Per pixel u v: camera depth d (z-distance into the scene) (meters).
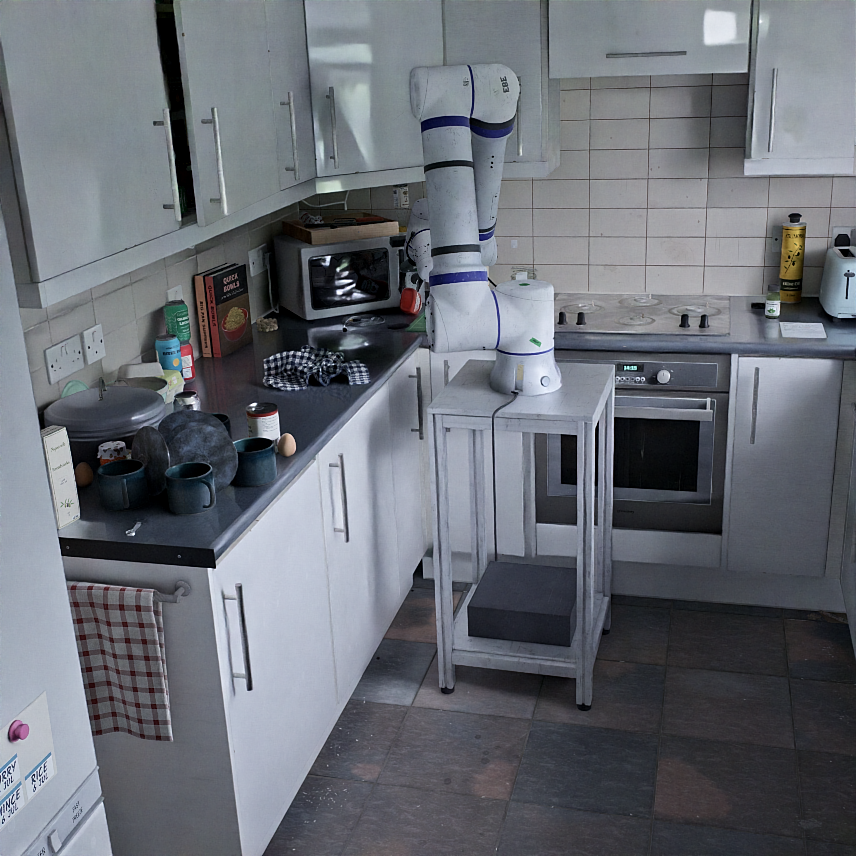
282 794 2.549
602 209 3.851
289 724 2.573
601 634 3.280
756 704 3.095
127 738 2.301
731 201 3.736
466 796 2.773
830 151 3.311
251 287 3.737
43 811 1.518
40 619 1.490
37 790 1.497
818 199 3.666
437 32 3.461
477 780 2.832
